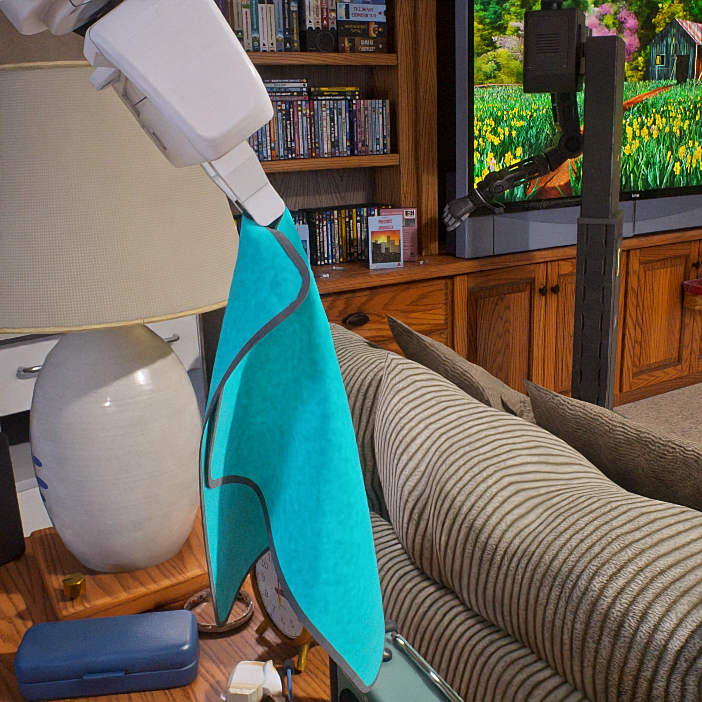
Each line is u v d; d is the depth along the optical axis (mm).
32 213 671
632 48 2997
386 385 1054
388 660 603
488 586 811
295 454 462
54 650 695
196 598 837
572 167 2972
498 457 893
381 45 2717
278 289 400
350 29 2647
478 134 2724
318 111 2656
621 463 985
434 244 2937
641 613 676
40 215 670
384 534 1025
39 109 668
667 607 668
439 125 3193
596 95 2153
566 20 2160
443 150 3229
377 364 1145
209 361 1802
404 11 2701
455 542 842
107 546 817
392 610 917
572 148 2472
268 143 2592
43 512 1462
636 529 744
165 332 1559
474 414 986
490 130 2746
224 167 399
